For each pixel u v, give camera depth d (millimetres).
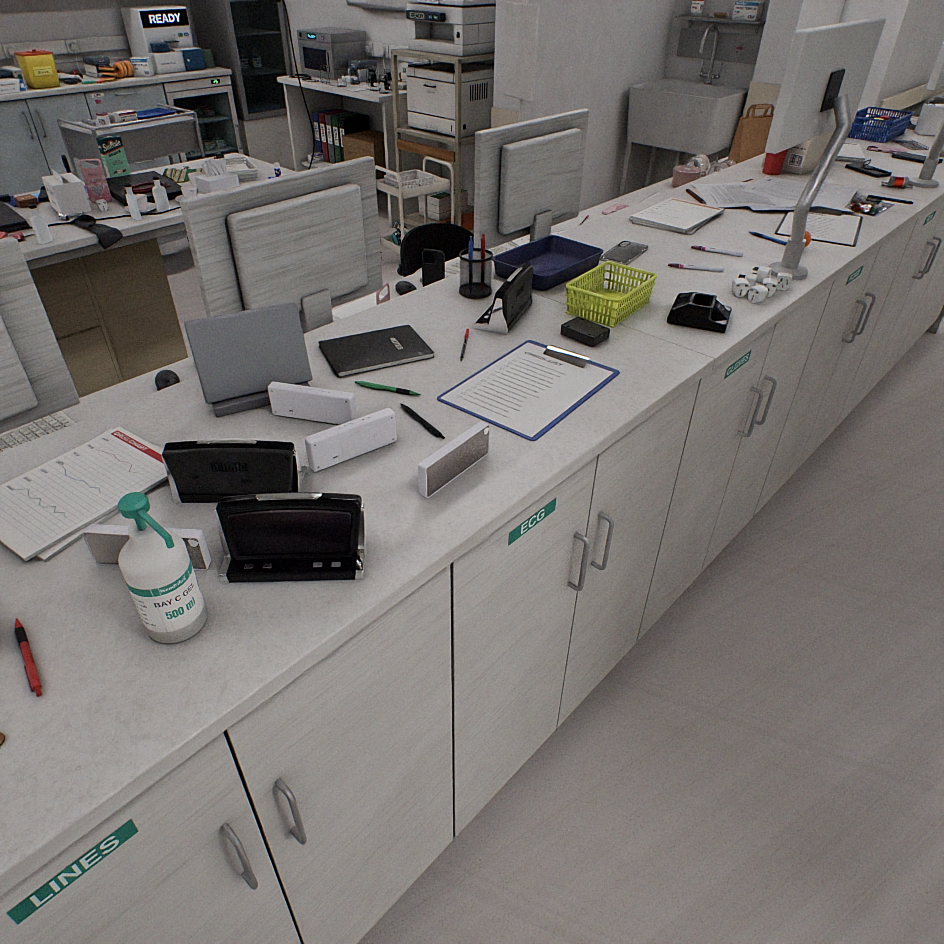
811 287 1774
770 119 3484
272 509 927
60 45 5216
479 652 1267
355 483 1116
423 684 1157
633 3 4428
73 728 765
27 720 773
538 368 1414
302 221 1509
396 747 1183
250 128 6046
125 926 846
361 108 5726
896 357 3393
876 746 1901
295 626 882
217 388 1256
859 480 2848
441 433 1220
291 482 1059
